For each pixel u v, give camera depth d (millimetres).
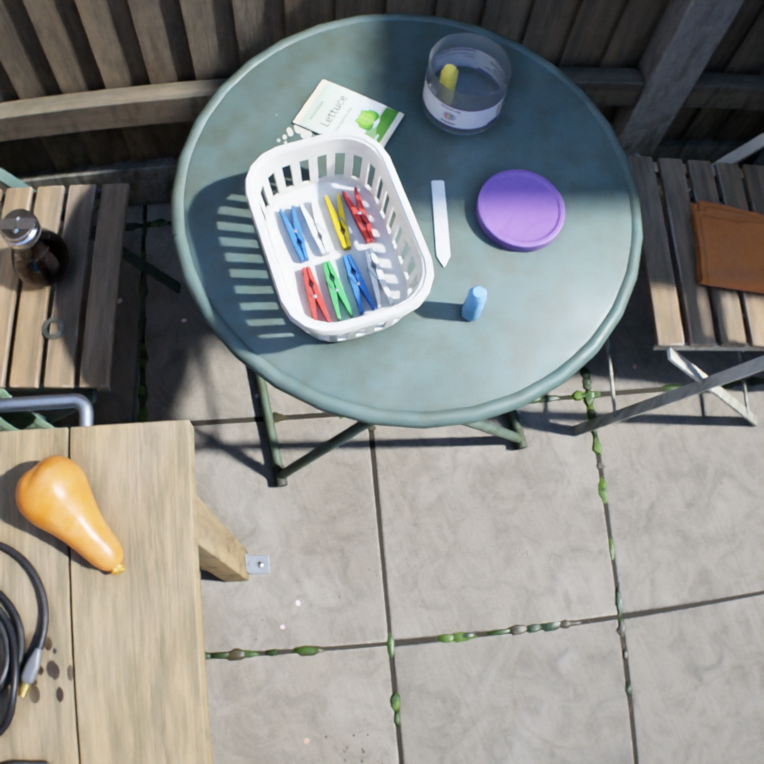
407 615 1531
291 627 1515
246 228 981
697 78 1423
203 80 1412
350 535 1576
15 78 1335
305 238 976
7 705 678
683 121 1659
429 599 1542
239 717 1457
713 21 1265
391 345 942
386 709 1474
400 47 1079
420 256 889
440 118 1020
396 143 1028
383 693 1483
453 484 1616
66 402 826
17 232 1085
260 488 1597
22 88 1365
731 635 1536
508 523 1595
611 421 1563
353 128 1025
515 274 977
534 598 1550
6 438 757
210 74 1407
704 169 1337
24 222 1090
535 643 1523
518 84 1068
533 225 983
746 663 1518
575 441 1654
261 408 1633
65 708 681
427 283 875
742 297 1269
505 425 1659
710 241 1272
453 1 1281
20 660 685
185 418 1635
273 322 945
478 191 1011
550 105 1059
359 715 1468
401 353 939
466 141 1034
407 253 927
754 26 1345
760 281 1248
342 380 926
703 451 1657
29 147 1546
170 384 1656
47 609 703
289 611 1525
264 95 1044
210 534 1060
